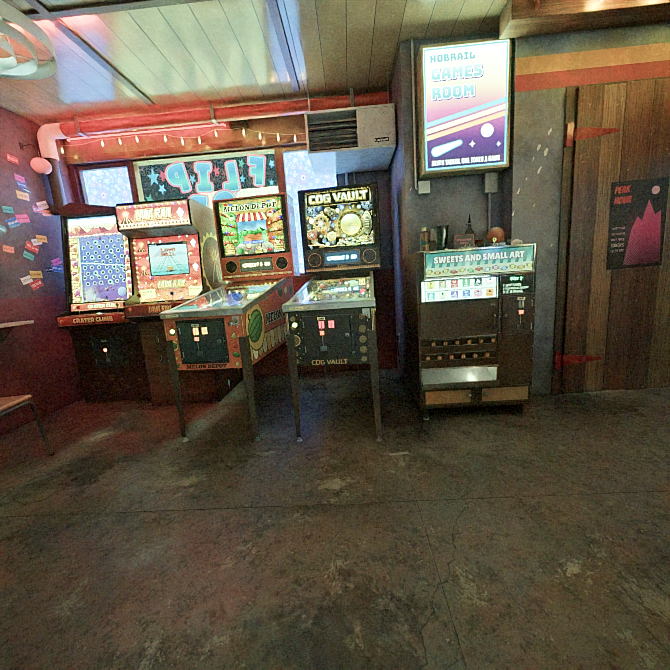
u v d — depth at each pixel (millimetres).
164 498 1644
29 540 1423
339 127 2921
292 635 964
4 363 2629
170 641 972
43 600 1134
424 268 2063
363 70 2603
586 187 2273
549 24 2048
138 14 1926
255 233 2972
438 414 2379
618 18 2040
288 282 3097
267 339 2444
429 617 986
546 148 2267
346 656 901
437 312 2125
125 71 2411
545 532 1267
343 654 906
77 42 2077
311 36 2199
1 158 2708
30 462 2110
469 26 2213
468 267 2059
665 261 2345
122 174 3424
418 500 1497
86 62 2290
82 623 1045
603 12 1981
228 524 1432
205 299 2585
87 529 1465
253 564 1218
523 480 1582
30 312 2869
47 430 2606
